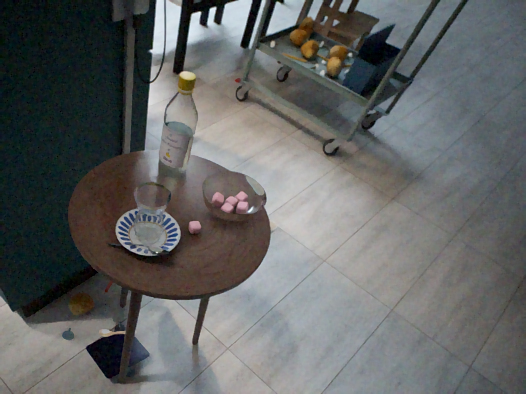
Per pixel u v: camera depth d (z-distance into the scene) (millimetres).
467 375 1125
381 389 1072
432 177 1653
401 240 1415
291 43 1692
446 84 2161
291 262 1301
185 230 586
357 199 1521
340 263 1321
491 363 1156
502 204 1597
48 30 542
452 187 1628
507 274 1372
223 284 536
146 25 653
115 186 625
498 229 1505
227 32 2250
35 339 1052
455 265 1371
